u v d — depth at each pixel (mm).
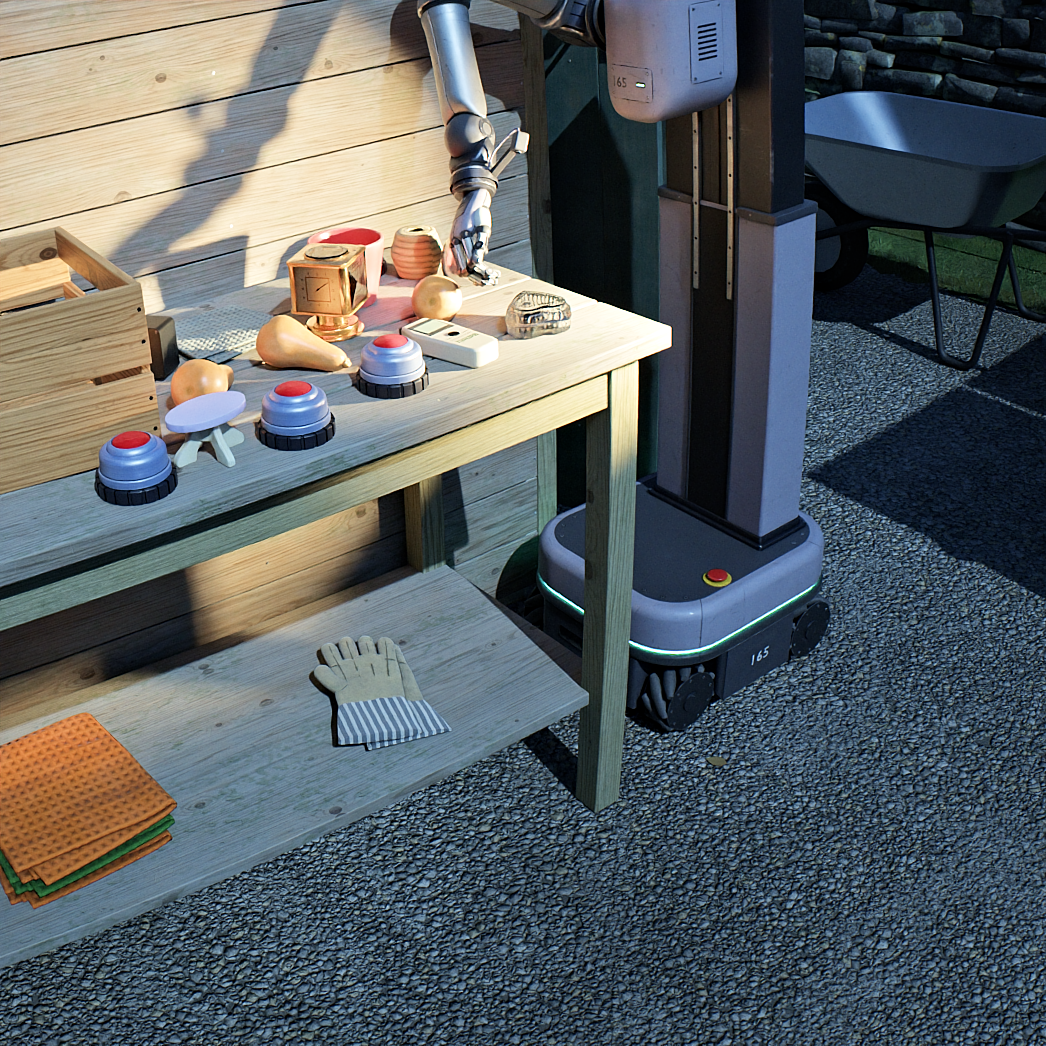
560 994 1418
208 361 1473
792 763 1735
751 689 1931
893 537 2258
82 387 1585
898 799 1591
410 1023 1422
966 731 1683
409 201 2008
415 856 1723
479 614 1942
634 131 2234
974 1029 1149
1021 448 2452
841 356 3090
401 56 1948
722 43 1721
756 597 1845
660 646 1838
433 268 1818
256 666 1901
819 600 1949
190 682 1884
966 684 1789
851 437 2676
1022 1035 1112
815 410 2836
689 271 1979
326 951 1571
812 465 2594
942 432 2604
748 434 1916
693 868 1579
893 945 1331
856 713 1804
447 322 1580
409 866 1705
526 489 2252
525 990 1438
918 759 1659
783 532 1945
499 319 1635
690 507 2076
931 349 3023
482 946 1529
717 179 1879
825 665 1942
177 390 1460
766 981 1346
